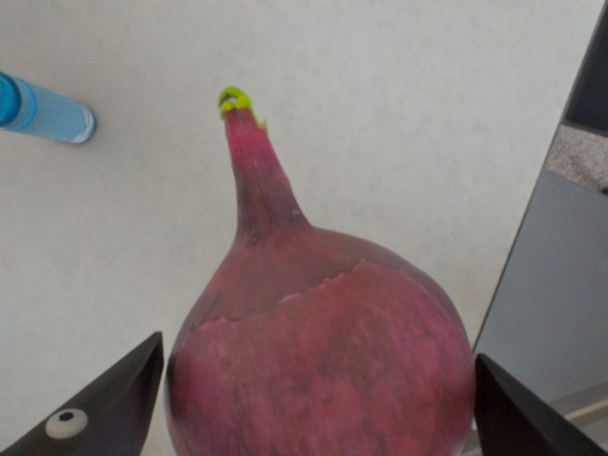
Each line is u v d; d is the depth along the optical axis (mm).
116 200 216
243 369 85
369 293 89
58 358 223
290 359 83
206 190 217
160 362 105
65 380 224
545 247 511
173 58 210
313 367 82
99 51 209
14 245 216
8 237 216
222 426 85
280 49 212
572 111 483
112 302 221
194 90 212
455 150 219
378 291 90
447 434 86
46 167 213
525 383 544
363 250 101
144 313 222
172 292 221
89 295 220
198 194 217
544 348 539
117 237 218
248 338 88
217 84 212
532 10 214
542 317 531
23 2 205
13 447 69
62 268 218
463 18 213
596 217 501
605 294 527
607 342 540
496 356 536
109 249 218
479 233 224
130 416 88
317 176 218
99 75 210
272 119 215
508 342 535
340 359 82
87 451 73
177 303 222
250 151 106
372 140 217
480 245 225
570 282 523
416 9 212
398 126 217
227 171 216
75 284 219
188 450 93
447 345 90
